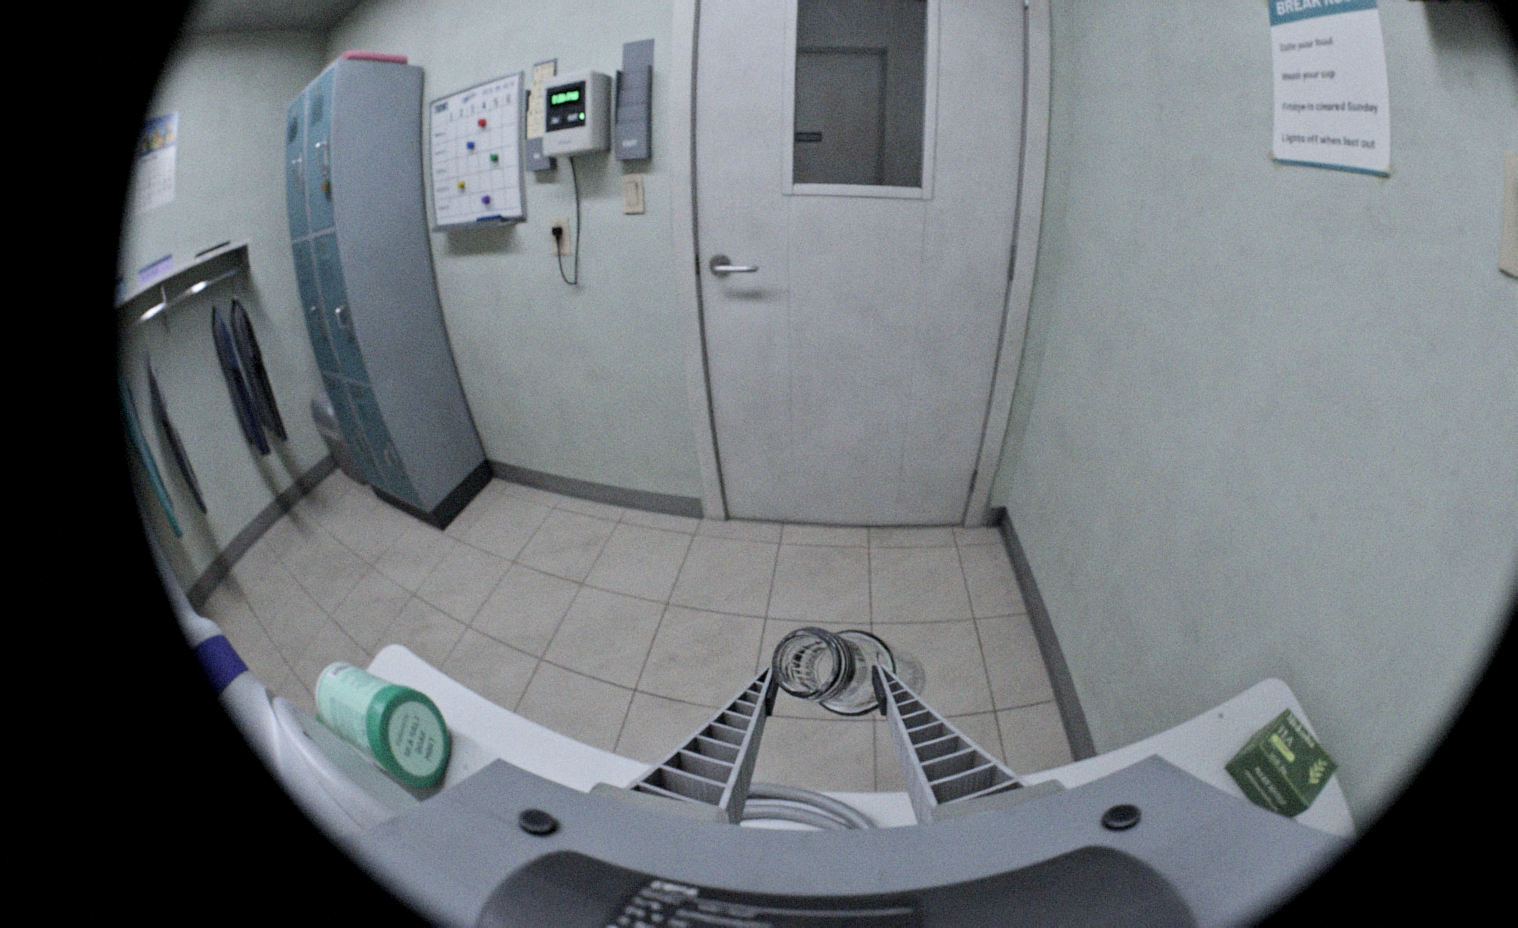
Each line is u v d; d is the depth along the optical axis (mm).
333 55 822
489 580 1027
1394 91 159
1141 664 571
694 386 1324
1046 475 1192
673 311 1256
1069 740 679
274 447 765
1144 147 742
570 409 1392
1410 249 188
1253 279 476
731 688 885
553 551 1237
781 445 1411
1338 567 238
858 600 1213
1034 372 1304
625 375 1335
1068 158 1080
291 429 906
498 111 1020
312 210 688
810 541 1459
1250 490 442
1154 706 481
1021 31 965
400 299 1037
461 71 968
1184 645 479
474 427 1456
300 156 613
